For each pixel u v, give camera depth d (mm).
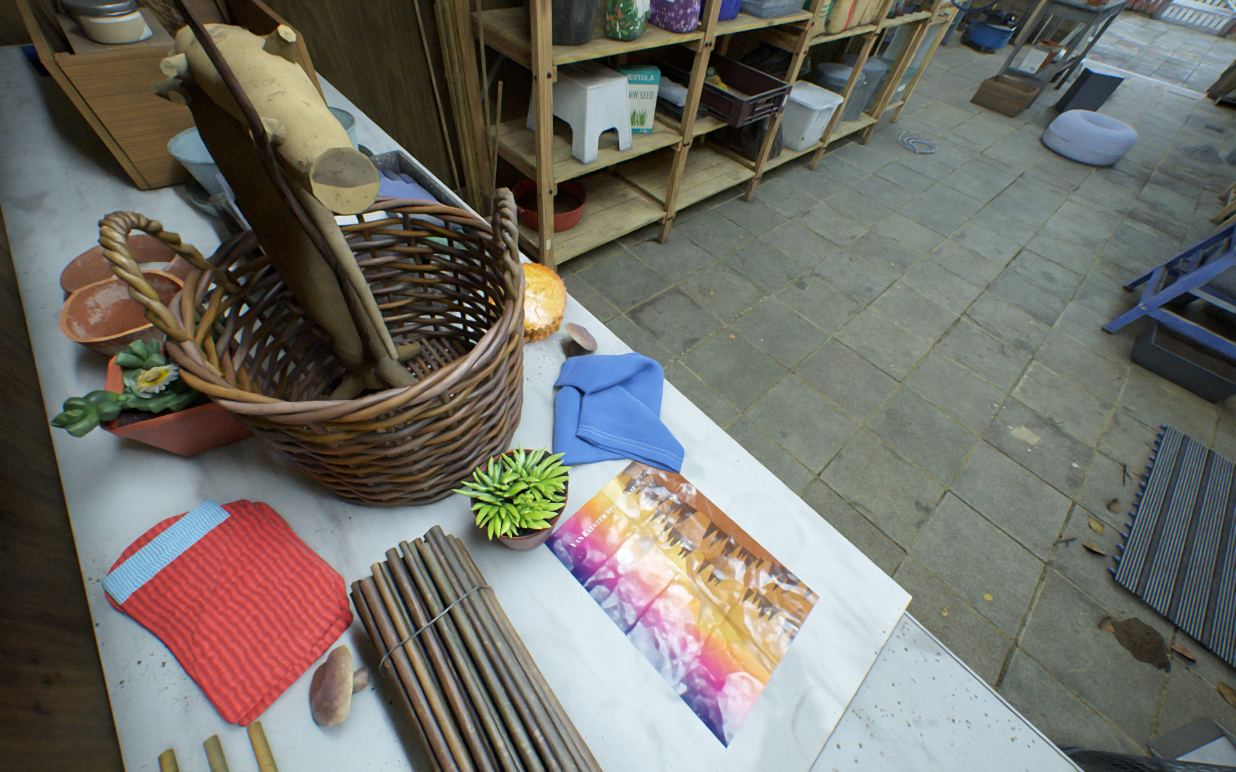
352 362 468
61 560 395
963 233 2831
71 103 903
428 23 1555
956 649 1319
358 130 953
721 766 366
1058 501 1671
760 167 2626
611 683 393
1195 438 1939
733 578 459
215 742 340
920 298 2363
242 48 254
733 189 2882
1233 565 1554
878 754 386
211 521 425
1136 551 1553
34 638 329
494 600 368
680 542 476
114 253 289
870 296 2331
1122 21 8131
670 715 383
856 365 2006
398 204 462
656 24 1664
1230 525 1660
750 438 1707
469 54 1609
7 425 432
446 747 293
